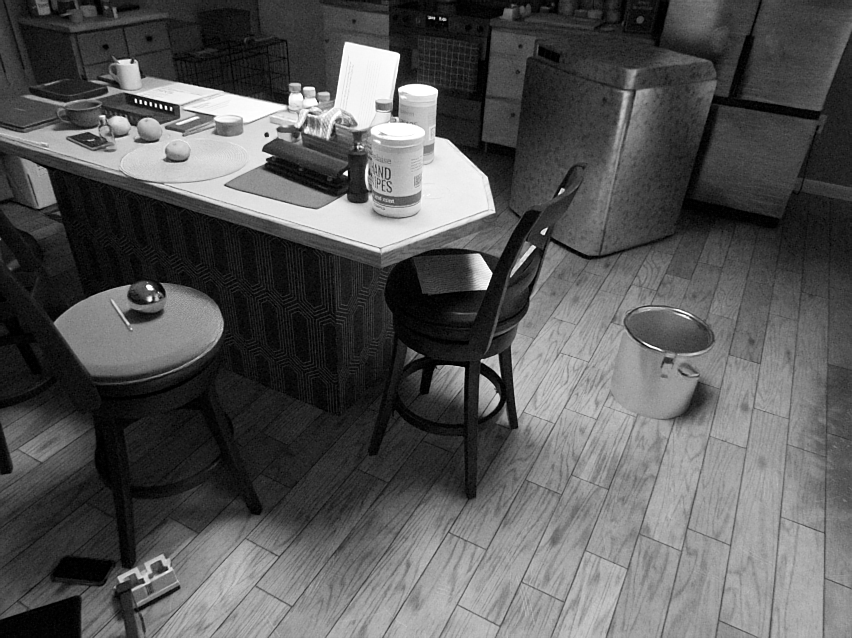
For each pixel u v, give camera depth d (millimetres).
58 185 2462
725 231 3792
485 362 2635
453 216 1612
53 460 2099
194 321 1642
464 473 2128
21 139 1935
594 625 1702
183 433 2226
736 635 1696
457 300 1778
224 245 2170
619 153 3101
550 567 1844
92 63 3646
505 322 1771
